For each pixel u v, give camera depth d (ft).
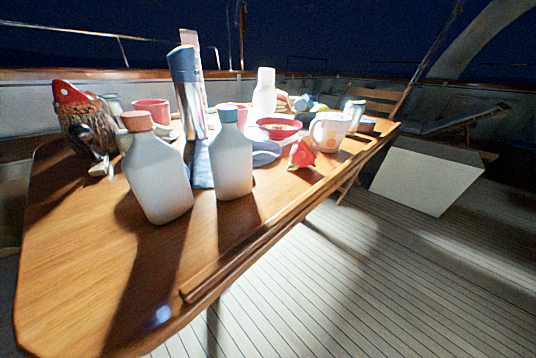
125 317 0.553
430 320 2.606
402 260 3.418
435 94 10.422
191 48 1.371
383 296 2.858
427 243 3.777
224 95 7.721
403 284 3.032
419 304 2.780
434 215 4.485
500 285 3.079
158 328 0.535
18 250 2.203
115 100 1.677
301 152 1.280
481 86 9.150
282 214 0.864
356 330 2.470
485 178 6.287
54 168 1.267
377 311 2.676
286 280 3.010
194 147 1.510
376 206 4.749
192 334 2.364
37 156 1.406
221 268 0.630
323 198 1.175
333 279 3.056
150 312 0.566
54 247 0.745
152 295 0.607
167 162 0.743
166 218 0.854
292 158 1.332
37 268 0.669
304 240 3.721
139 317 0.554
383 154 7.737
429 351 2.315
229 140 0.842
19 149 3.625
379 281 3.059
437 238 3.909
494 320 2.638
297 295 2.819
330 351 2.276
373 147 1.739
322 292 2.872
